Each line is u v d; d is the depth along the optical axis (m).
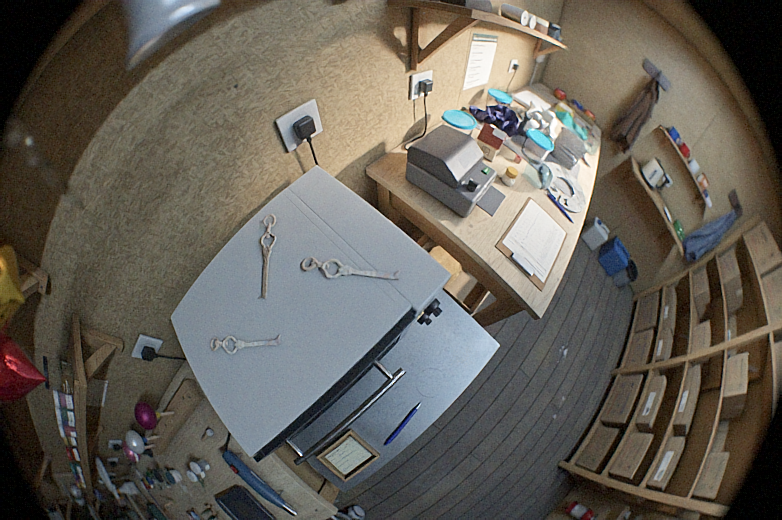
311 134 0.364
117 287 0.201
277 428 0.277
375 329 0.322
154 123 0.128
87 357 0.124
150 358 0.320
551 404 1.164
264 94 0.250
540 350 1.292
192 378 0.474
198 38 0.076
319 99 0.339
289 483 0.395
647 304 1.066
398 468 1.101
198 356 0.307
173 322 0.325
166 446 0.367
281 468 0.410
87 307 0.126
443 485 1.042
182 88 0.128
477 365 0.545
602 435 0.819
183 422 0.415
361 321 0.326
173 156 0.198
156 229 0.245
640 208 0.900
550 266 0.511
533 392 1.207
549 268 0.509
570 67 0.638
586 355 1.246
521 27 0.199
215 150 0.261
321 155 0.467
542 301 0.488
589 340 1.279
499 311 0.664
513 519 0.846
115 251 0.173
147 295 0.286
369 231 0.368
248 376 0.301
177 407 0.400
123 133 0.087
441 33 0.262
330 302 0.335
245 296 0.340
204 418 0.438
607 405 0.972
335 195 0.392
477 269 0.624
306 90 0.302
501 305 0.632
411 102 0.518
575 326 1.322
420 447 1.145
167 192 0.228
